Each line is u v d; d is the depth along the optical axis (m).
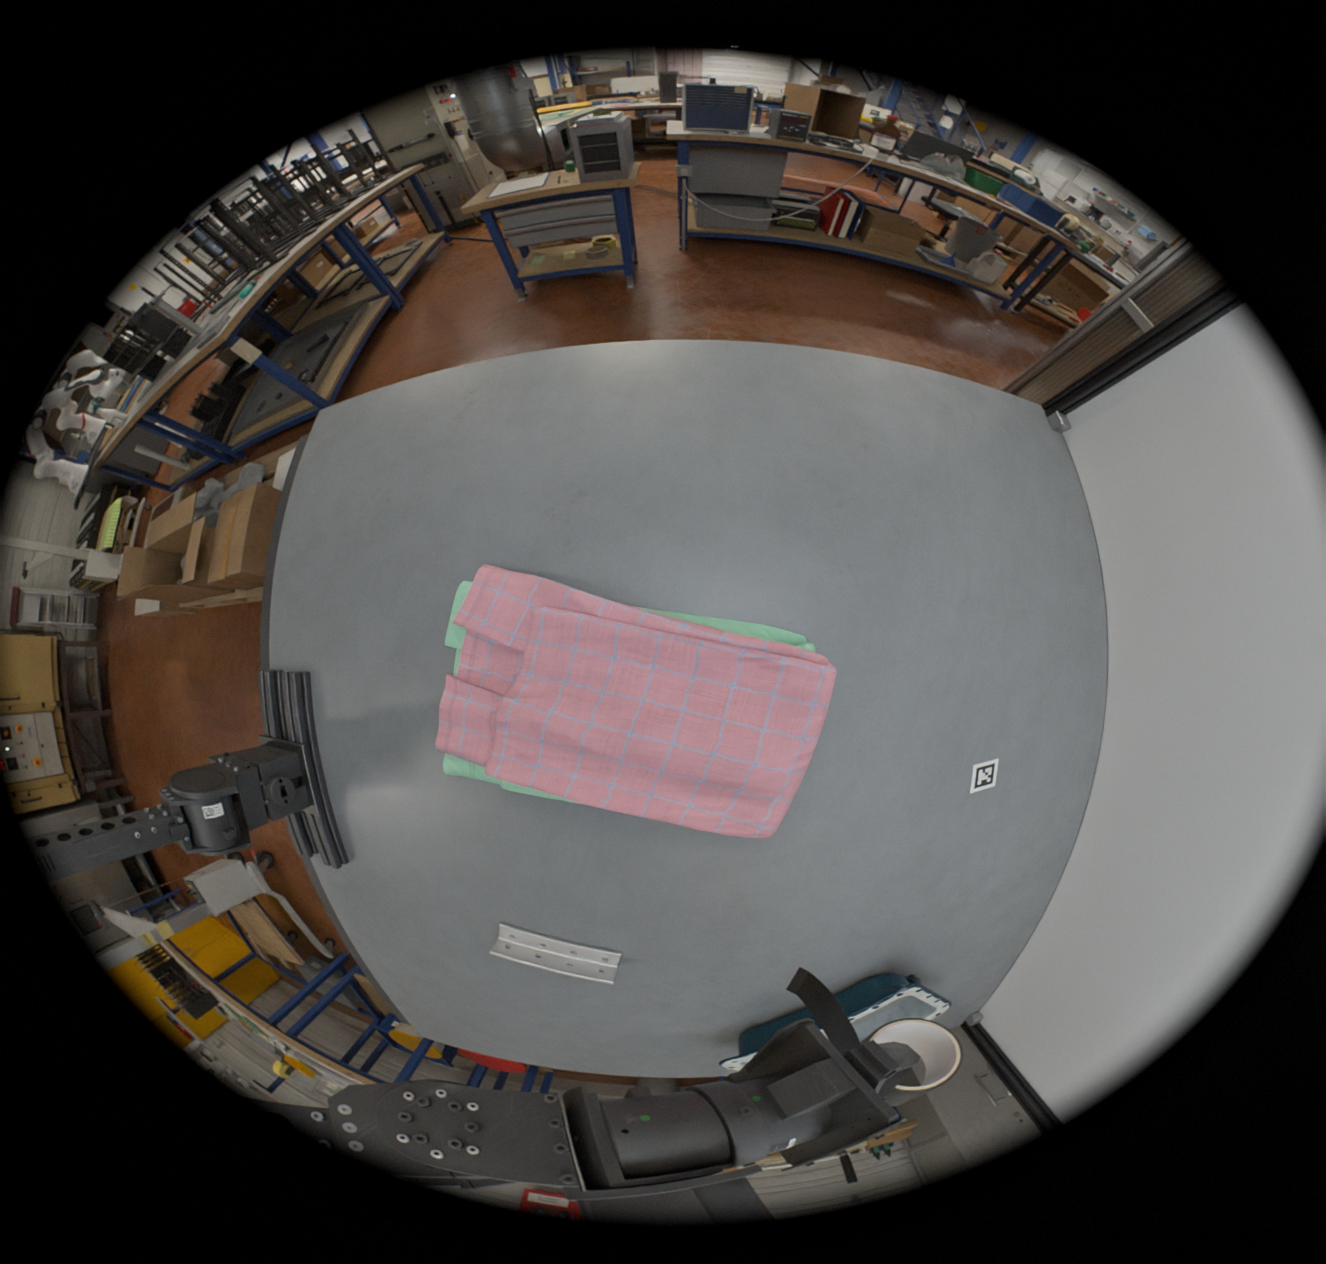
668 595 0.377
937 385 0.385
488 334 1.228
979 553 0.376
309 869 0.370
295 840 0.340
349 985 0.969
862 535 0.378
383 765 0.373
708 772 0.327
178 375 0.397
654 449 0.383
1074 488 0.379
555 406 0.386
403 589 0.380
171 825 0.131
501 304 1.237
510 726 0.330
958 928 0.357
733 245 1.247
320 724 0.376
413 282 1.266
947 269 1.061
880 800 0.368
